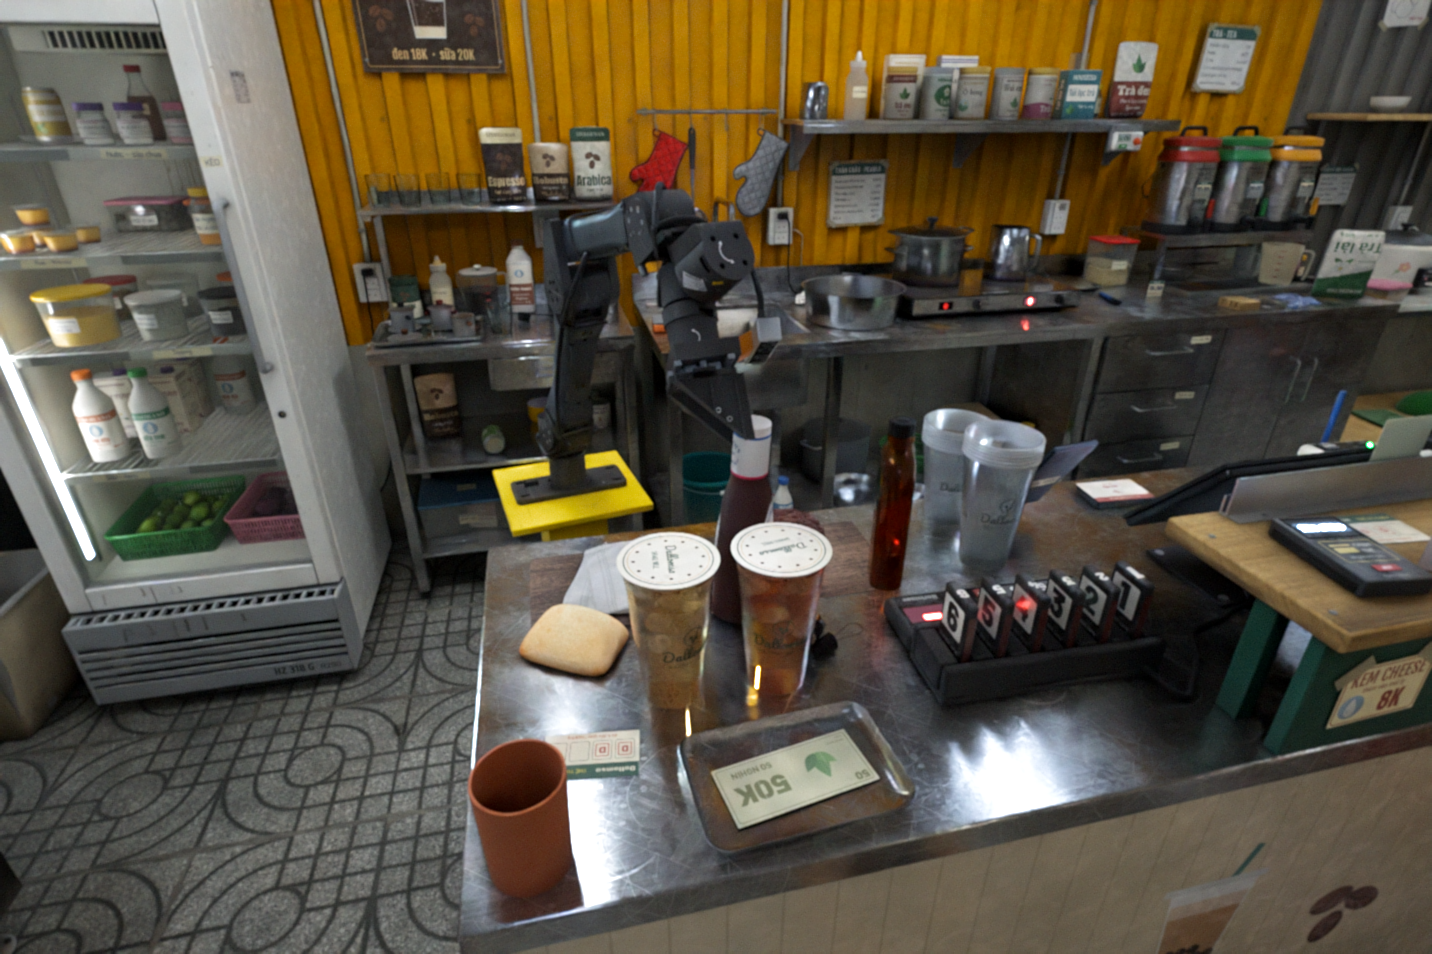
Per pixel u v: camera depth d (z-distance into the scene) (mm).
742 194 2503
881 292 2449
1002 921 730
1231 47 2730
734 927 635
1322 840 809
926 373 3045
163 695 1978
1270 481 780
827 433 2316
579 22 2261
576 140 2257
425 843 1648
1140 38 2670
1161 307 2526
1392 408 3470
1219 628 867
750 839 615
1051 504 1136
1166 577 961
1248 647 713
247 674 2006
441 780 1802
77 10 1383
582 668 785
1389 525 771
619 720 737
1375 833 831
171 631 1903
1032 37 2562
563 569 973
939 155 2689
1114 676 780
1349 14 2809
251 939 1456
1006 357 2925
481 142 2198
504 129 2207
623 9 2273
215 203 1528
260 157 1730
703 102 2436
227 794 1763
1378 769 770
